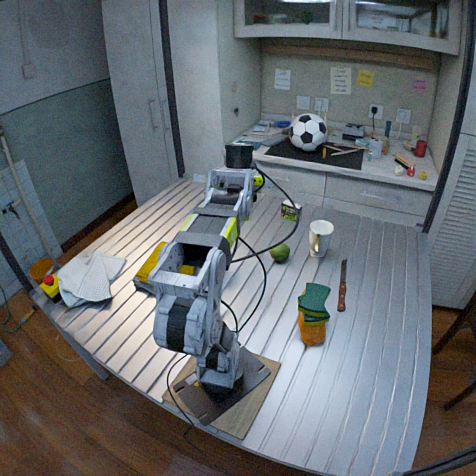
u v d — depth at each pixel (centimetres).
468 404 85.5
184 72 136.8
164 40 116.8
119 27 138.6
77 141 196.9
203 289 31.5
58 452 71.6
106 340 68.7
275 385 58.5
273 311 78.5
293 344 68.5
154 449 85.8
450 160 87.4
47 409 91.6
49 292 75.3
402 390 52.5
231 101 147.4
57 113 174.8
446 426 79.7
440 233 119.8
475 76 83.3
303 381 58.9
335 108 167.4
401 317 72.1
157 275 31.4
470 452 18.2
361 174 121.7
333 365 62.0
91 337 69.2
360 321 72.9
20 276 74.1
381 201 125.9
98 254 96.1
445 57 117.7
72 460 70.4
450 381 101.1
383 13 121.2
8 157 142.1
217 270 33.5
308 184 138.5
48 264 165.8
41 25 142.0
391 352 62.7
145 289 84.5
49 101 166.3
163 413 102.6
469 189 104.6
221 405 52.1
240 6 125.8
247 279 90.9
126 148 182.0
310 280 88.4
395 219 126.8
